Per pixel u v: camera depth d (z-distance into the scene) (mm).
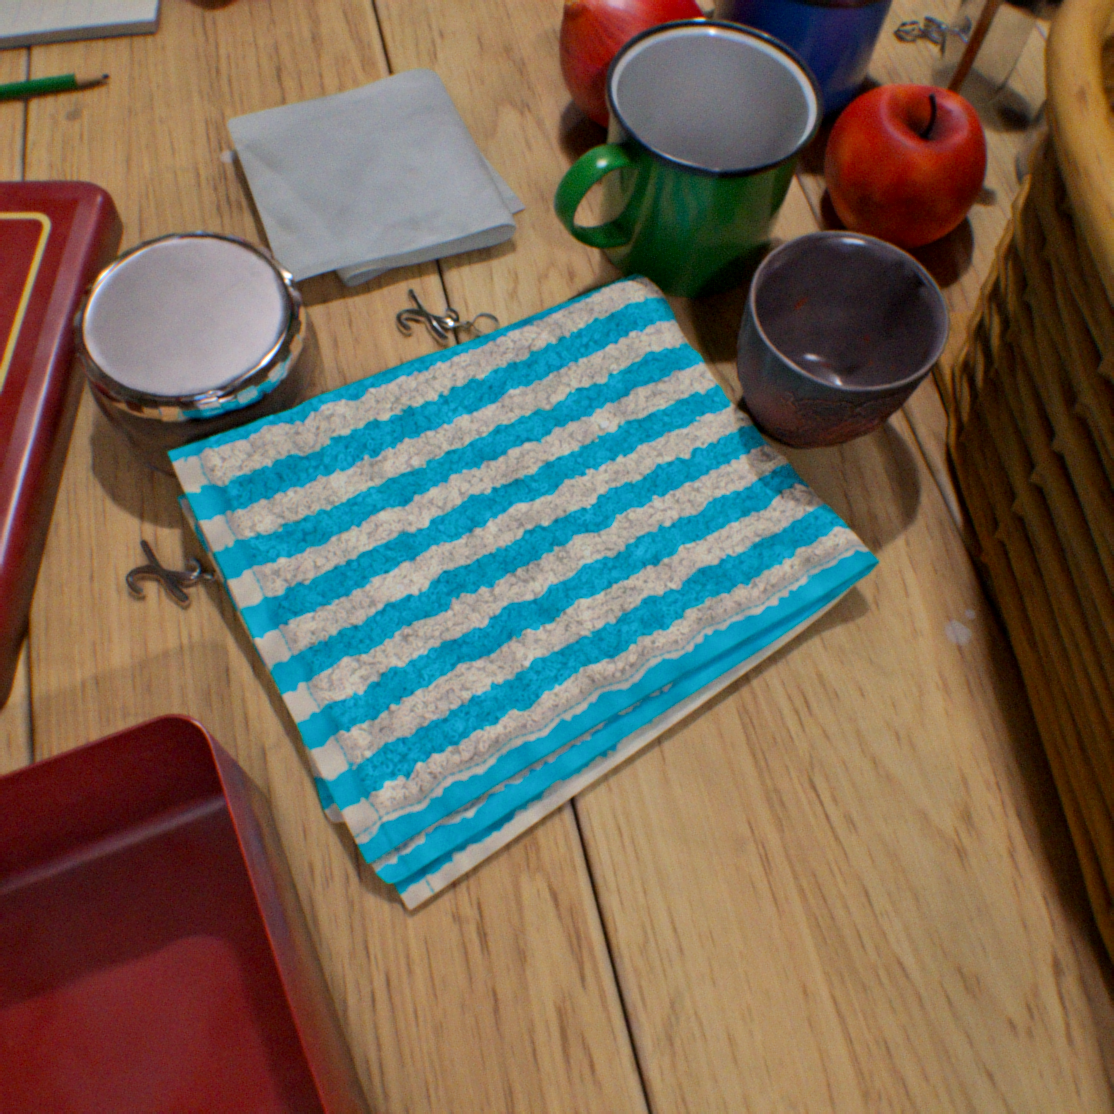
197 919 339
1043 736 377
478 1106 322
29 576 382
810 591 387
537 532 393
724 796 369
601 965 342
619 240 448
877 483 430
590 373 424
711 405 423
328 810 354
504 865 354
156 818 349
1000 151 522
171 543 399
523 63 528
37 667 375
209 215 472
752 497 404
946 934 353
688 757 374
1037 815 373
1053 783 378
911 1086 331
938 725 386
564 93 520
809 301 425
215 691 375
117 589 390
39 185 446
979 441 404
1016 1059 336
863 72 500
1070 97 294
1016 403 364
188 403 368
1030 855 366
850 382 437
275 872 307
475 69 524
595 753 362
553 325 425
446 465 403
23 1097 310
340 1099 267
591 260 474
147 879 343
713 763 374
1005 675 396
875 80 539
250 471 377
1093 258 284
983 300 399
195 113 500
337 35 529
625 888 353
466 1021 332
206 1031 324
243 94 507
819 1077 331
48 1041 319
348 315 452
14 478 383
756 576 390
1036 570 367
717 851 360
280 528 380
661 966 343
